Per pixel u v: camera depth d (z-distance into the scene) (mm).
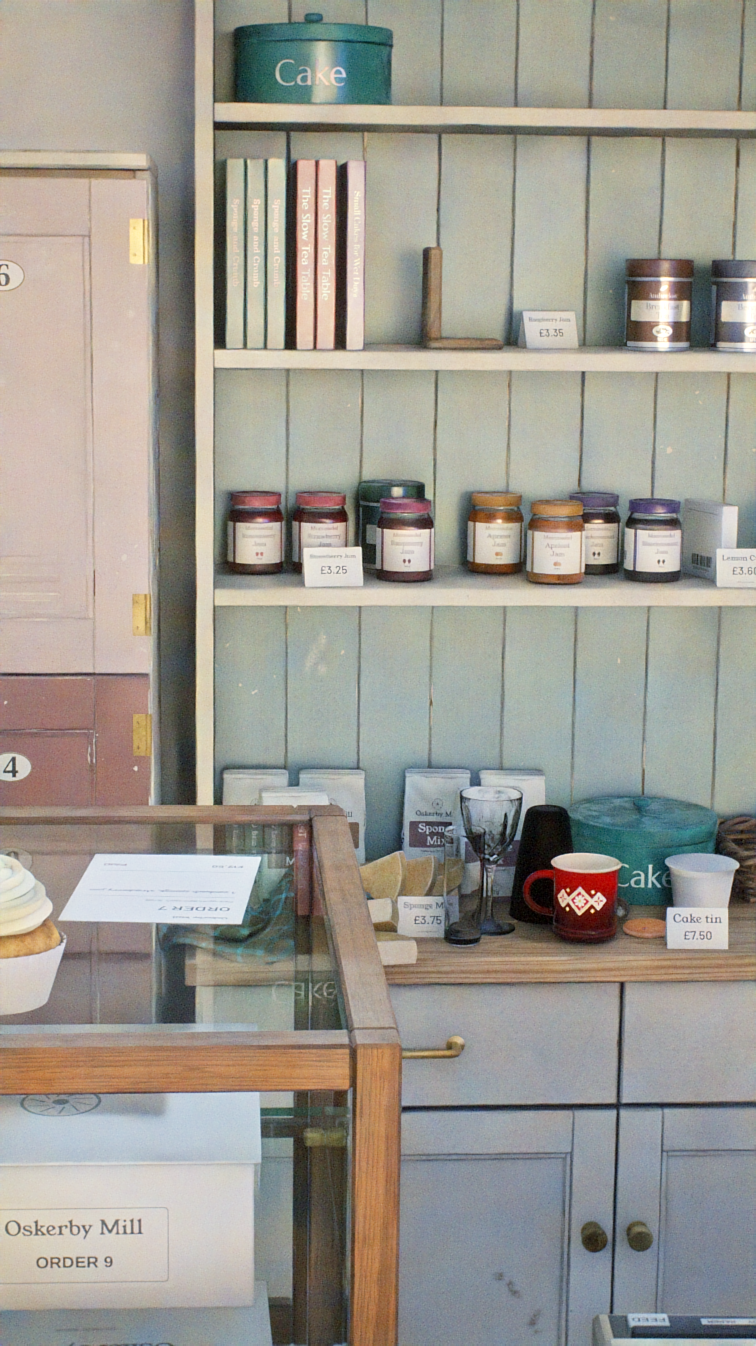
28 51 3127
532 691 3240
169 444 3235
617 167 3118
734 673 3255
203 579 2943
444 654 3222
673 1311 2959
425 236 3118
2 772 2758
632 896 3061
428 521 3026
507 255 3130
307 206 2911
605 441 3184
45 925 1179
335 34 2864
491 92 3089
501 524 3089
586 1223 2920
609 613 3228
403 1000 2852
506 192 3114
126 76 3142
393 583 3015
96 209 2642
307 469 3163
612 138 3111
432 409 3160
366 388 3149
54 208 2639
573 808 3161
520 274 3135
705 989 2876
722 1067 2896
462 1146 2891
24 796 2767
